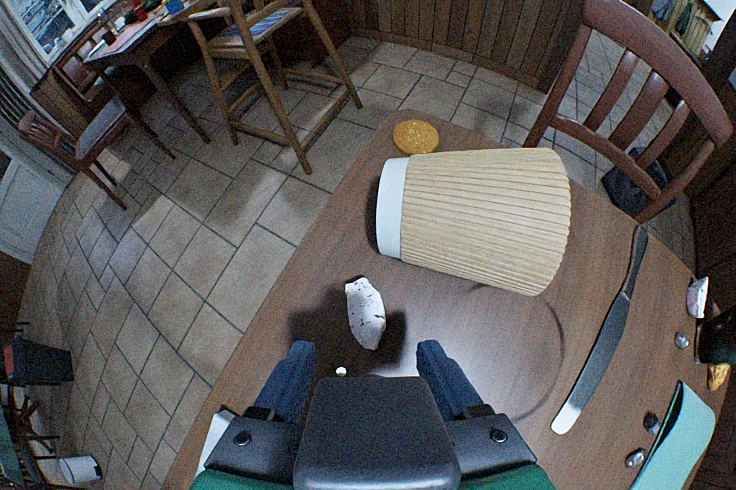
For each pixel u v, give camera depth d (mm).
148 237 1188
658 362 133
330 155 1191
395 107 1257
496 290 192
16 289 1207
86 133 960
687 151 650
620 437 119
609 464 111
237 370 196
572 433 138
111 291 1109
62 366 890
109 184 1434
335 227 230
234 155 1288
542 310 180
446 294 197
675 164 794
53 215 1522
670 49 119
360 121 1248
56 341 1051
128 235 1221
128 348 980
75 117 1412
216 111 1469
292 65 1533
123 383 917
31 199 1259
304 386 98
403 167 156
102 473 708
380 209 156
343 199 239
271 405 73
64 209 1494
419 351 121
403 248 161
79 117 1453
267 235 1085
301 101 1368
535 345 172
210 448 157
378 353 189
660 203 315
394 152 251
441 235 142
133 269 1135
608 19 188
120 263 1162
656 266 167
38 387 932
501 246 128
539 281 127
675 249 758
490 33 1094
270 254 1052
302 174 1173
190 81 1714
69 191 1572
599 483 105
